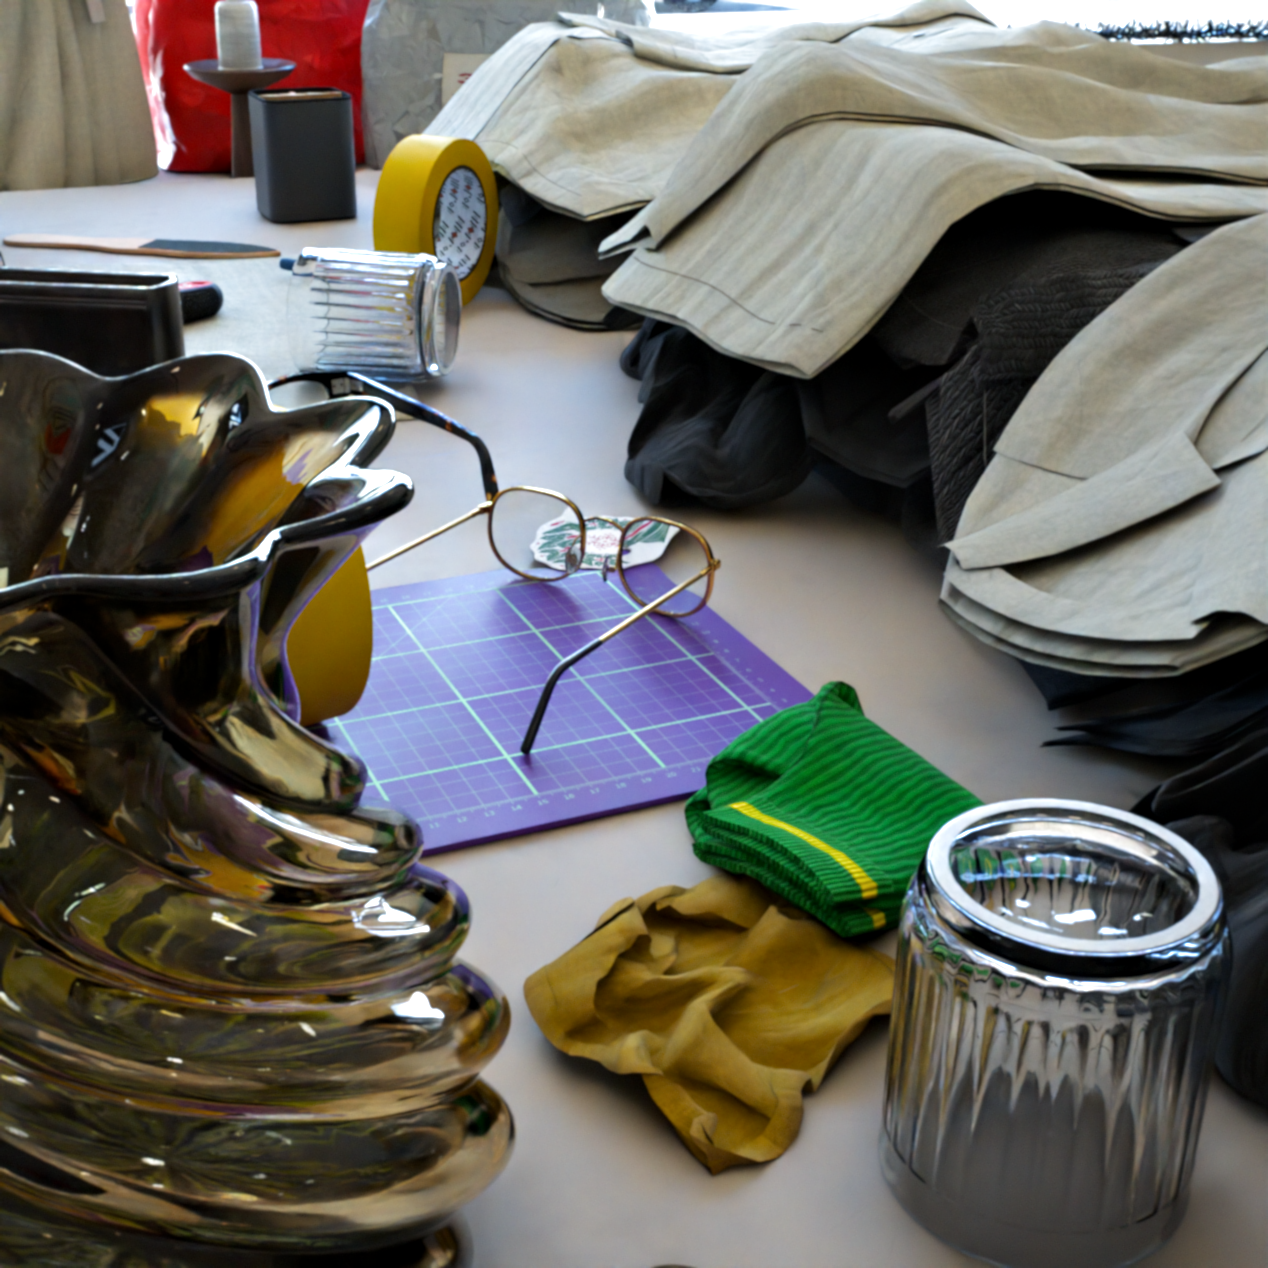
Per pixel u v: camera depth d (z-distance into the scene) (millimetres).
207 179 1898
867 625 756
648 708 675
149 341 542
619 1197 436
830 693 611
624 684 694
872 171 828
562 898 559
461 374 1104
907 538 807
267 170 1513
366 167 1973
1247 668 720
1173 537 604
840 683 620
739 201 906
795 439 869
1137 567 604
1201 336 687
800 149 884
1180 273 710
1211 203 820
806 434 841
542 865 577
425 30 1788
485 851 585
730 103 939
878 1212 432
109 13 1812
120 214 1567
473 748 644
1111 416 684
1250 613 512
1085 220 853
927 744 657
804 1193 438
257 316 1231
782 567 816
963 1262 416
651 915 544
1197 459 621
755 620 760
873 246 802
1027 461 695
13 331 548
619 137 1254
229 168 1927
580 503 892
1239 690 662
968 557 656
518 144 1276
